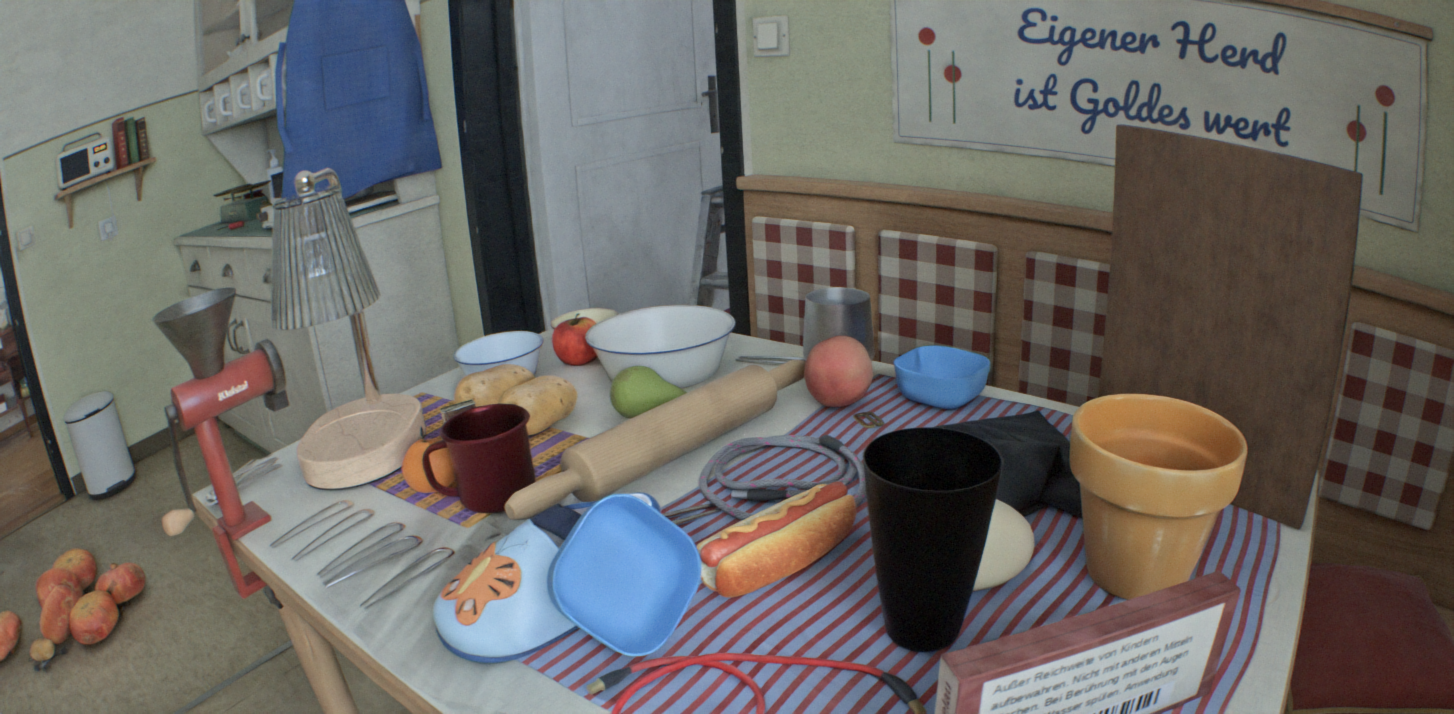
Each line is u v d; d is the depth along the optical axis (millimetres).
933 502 512
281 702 1630
